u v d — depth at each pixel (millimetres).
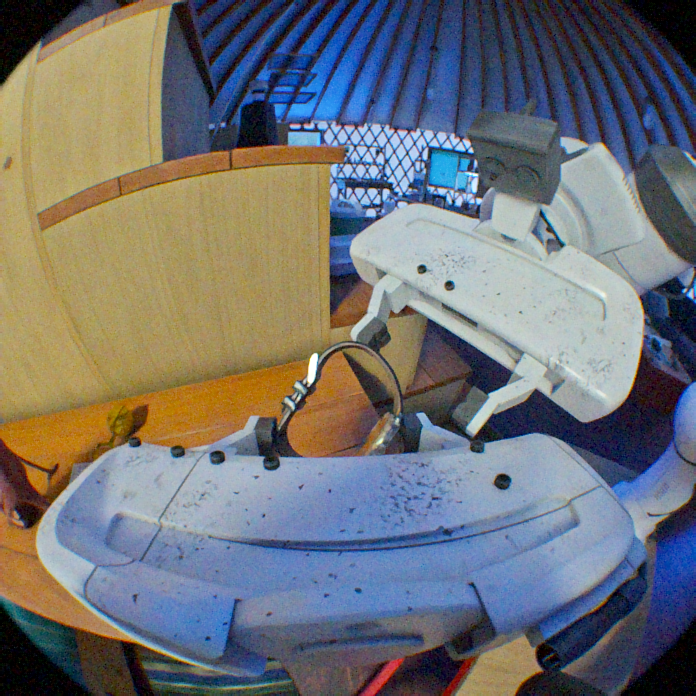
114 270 264
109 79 105
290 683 336
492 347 142
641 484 232
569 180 101
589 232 115
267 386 414
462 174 4917
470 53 1890
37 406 274
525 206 111
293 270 387
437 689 311
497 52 1670
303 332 462
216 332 394
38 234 164
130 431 298
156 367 378
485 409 108
